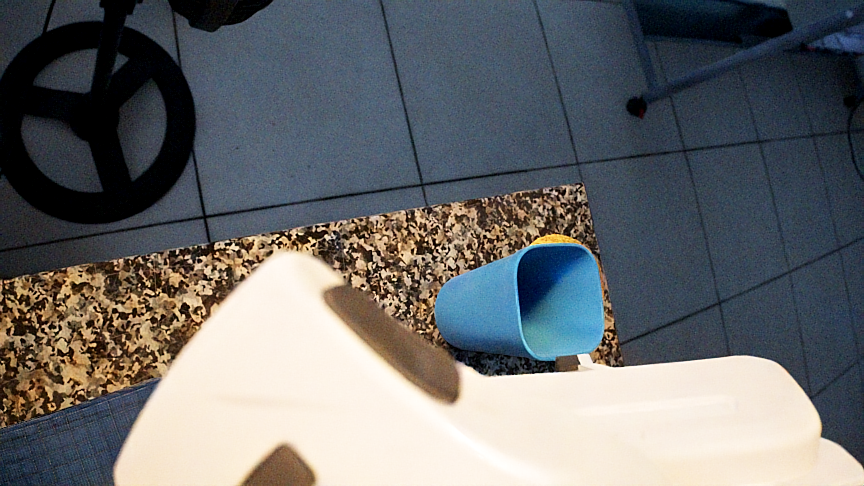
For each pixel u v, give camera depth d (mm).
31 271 1106
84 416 310
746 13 2370
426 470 104
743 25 2336
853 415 2571
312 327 112
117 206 1190
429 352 128
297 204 1413
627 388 211
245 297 117
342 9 1547
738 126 2361
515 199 491
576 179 1852
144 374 339
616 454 123
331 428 109
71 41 1182
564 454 110
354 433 108
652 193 2018
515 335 353
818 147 2720
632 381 217
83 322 326
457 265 455
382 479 106
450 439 104
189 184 1296
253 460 113
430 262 445
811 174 2635
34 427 296
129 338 338
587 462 115
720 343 2091
